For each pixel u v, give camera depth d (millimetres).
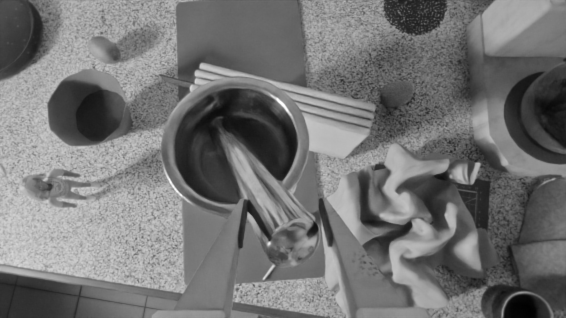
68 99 480
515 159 459
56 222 517
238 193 177
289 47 547
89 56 565
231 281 115
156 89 549
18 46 557
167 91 547
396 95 482
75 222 516
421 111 521
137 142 534
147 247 504
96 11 580
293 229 139
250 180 172
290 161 245
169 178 202
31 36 552
